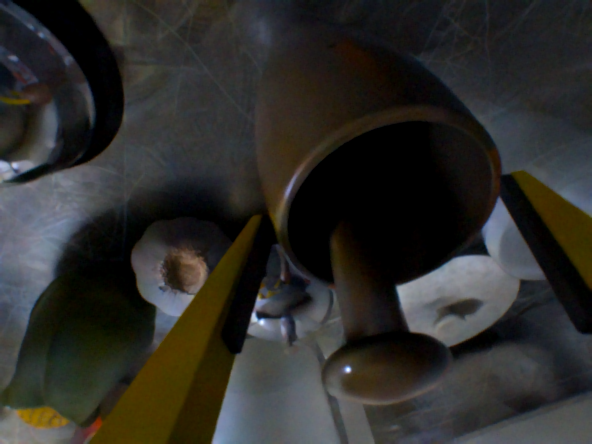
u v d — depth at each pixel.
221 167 0.184
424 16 0.153
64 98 0.125
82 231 0.196
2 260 0.201
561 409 0.296
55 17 0.128
